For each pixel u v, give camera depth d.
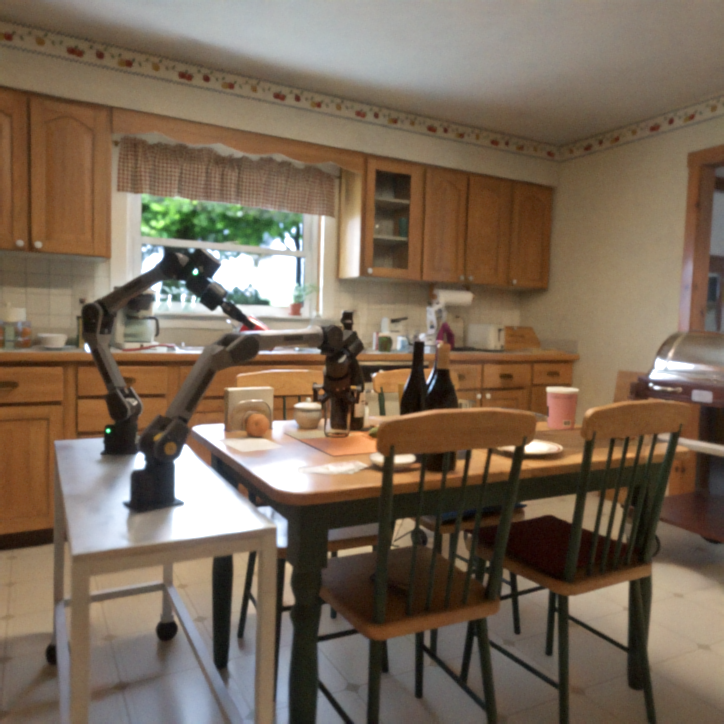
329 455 1.576
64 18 2.858
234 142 3.406
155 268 1.713
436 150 4.017
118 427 1.752
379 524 1.276
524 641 2.158
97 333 1.742
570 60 3.126
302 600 1.326
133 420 1.777
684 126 3.671
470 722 1.712
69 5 2.737
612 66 3.184
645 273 3.899
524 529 1.871
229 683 1.858
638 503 1.660
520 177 4.365
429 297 4.286
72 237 3.059
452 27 2.815
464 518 2.060
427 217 4.032
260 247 3.921
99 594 1.976
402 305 4.370
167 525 1.167
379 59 3.177
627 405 1.525
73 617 1.025
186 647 2.052
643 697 1.857
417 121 3.933
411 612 1.379
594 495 4.081
